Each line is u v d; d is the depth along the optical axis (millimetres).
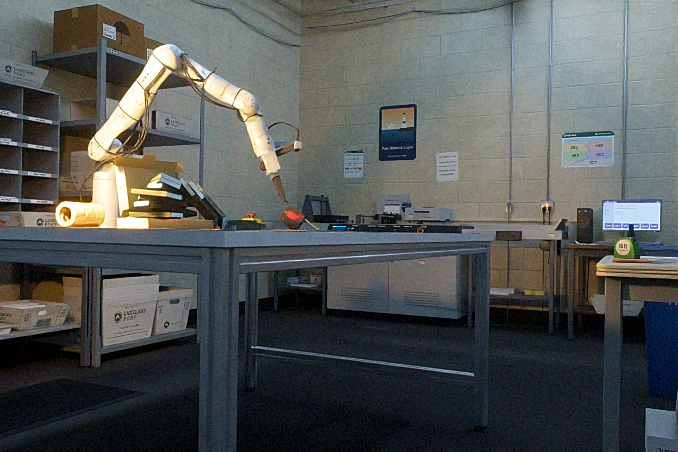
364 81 6382
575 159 5435
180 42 5078
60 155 4083
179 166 1920
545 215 5546
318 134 6623
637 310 4573
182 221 1720
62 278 3797
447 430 2559
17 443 2319
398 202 6104
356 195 6409
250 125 2167
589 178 5381
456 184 5924
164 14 4912
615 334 1567
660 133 5134
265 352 3061
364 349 4276
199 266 1078
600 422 2704
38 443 2322
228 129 5653
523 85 5647
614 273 1551
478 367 2562
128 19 3945
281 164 6445
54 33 3855
